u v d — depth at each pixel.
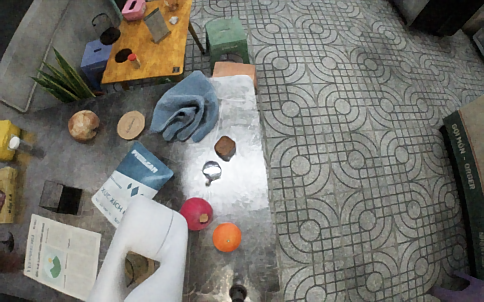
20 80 0.788
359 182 1.284
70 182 0.541
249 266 0.485
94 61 1.180
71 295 0.444
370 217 1.219
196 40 1.386
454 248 1.131
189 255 0.492
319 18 1.706
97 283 0.273
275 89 1.473
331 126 1.394
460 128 1.158
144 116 0.599
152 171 0.522
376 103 1.452
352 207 1.240
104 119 0.598
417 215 1.213
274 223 1.220
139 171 0.516
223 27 1.294
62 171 0.551
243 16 1.698
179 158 0.562
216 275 0.479
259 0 1.770
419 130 1.393
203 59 1.554
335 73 1.522
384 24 1.725
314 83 1.492
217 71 1.186
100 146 0.573
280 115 1.415
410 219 1.207
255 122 0.591
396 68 1.559
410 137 1.375
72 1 1.095
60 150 0.570
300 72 1.519
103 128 0.589
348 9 1.766
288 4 1.757
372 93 1.477
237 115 0.597
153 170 0.524
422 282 1.080
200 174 0.550
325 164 1.319
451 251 1.127
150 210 0.309
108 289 0.265
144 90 0.625
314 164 1.319
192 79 0.620
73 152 0.568
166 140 0.560
